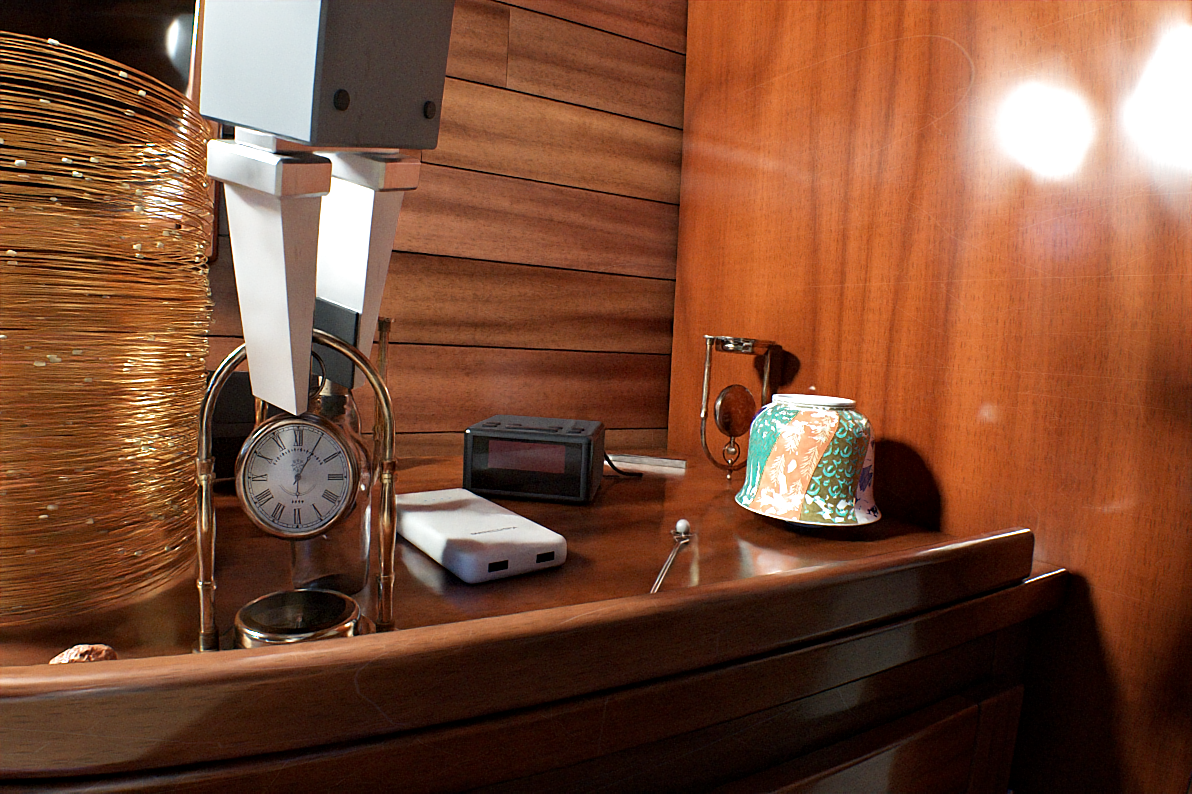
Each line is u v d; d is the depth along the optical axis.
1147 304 0.371
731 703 0.276
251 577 0.340
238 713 0.188
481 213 0.719
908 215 0.535
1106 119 0.390
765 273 0.690
